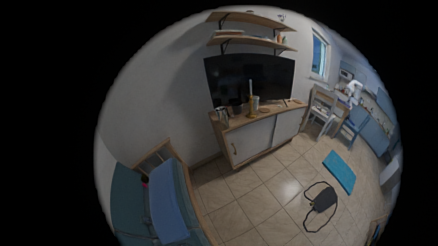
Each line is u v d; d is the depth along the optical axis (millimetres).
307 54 607
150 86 293
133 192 364
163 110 505
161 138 640
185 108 623
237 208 856
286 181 999
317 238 561
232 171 1108
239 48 427
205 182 1030
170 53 197
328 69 963
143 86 243
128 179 361
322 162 1083
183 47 218
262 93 683
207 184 1015
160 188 523
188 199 600
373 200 485
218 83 516
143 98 310
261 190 959
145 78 210
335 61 742
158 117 510
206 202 890
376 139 886
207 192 958
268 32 307
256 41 330
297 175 1032
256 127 749
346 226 512
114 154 253
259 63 464
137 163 499
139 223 252
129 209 231
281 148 1285
